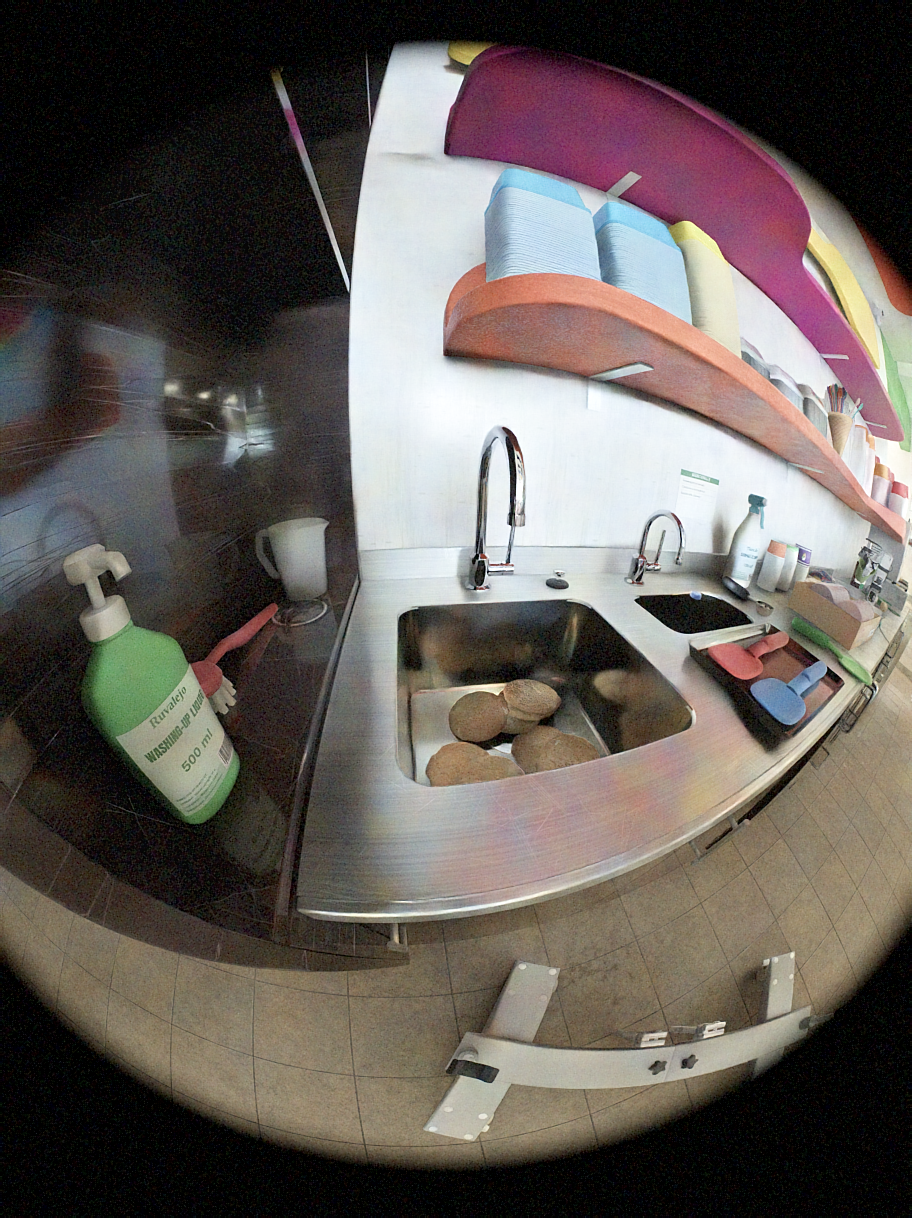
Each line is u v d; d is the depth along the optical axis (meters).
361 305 0.375
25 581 0.088
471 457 0.534
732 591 0.592
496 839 0.183
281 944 0.096
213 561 0.375
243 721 0.249
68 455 0.112
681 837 0.156
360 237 0.296
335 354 0.399
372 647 0.403
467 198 0.258
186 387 0.250
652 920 0.539
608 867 0.151
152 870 0.103
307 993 0.375
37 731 0.084
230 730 0.236
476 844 0.181
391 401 0.471
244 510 0.463
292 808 0.180
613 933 0.541
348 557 0.571
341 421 0.457
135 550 0.218
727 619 0.539
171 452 0.255
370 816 0.199
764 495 0.621
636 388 0.470
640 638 0.417
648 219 0.167
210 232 0.106
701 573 0.699
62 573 0.126
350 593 0.505
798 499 0.637
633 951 0.459
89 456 0.136
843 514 0.698
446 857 0.172
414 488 0.550
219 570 0.392
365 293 0.364
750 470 0.581
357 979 0.454
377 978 0.466
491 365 0.456
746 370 0.238
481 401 0.487
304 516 0.524
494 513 0.588
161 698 0.129
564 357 0.387
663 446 0.546
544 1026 0.294
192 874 0.114
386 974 0.481
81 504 0.139
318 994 0.381
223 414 0.352
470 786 0.226
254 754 0.218
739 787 0.177
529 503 0.586
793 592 0.498
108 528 0.177
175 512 0.281
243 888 0.118
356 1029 0.292
